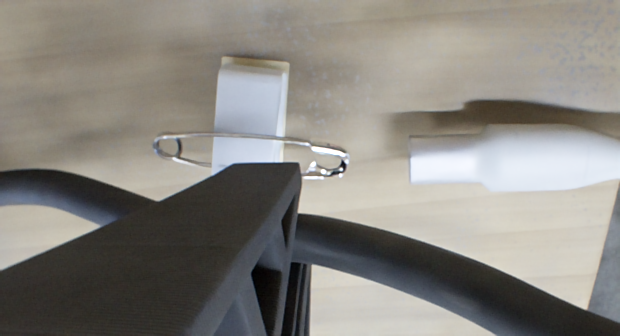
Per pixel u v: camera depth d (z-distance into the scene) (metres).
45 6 0.083
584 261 0.121
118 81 0.092
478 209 0.112
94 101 0.094
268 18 0.087
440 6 0.087
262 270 0.057
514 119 0.100
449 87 0.096
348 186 0.108
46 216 0.109
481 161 0.095
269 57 0.091
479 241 0.117
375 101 0.097
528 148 0.092
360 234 0.068
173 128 0.099
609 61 0.093
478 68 0.094
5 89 0.091
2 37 0.086
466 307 0.060
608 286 1.265
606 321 0.052
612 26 0.089
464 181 0.098
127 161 0.102
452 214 0.113
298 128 0.100
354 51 0.091
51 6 0.083
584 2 0.086
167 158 0.092
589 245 0.118
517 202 0.111
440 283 0.062
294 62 0.092
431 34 0.090
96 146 0.100
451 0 0.086
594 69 0.094
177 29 0.087
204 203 0.054
